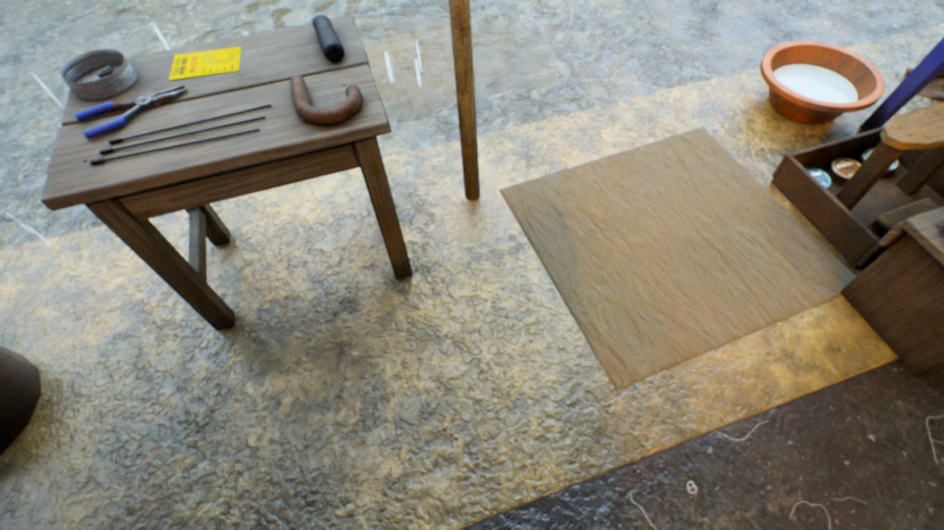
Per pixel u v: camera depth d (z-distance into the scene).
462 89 0.914
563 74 1.481
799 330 0.957
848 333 0.952
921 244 0.797
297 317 0.991
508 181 1.204
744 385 0.895
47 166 1.279
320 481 0.810
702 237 1.092
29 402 0.880
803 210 1.122
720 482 0.800
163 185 0.654
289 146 0.669
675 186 1.183
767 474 0.806
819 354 0.928
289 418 0.872
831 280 1.021
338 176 1.223
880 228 1.074
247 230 1.126
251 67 0.773
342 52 0.765
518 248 1.084
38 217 1.171
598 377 0.908
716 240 1.086
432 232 1.114
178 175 0.648
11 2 1.798
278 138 0.674
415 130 1.338
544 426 0.857
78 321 0.993
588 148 1.269
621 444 0.837
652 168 1.220
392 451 0.836
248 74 0.762
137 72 0.769
